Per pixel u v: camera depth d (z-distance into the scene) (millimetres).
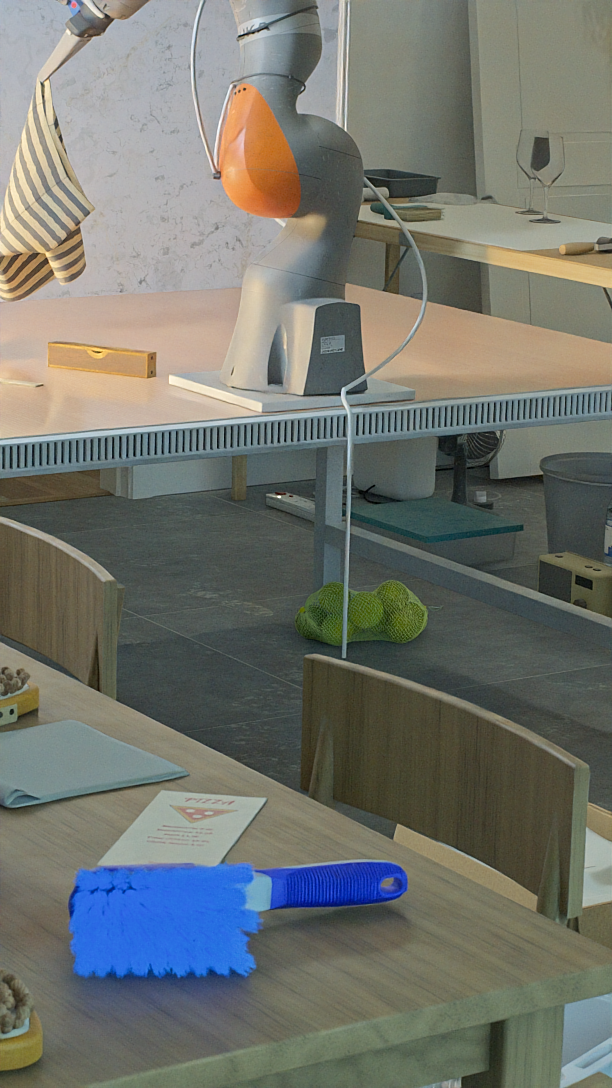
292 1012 2063
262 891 2227
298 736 5317
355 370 4591
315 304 4543
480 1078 2218
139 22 5682
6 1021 1941
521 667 5836
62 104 5627
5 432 4282
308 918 2254
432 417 4628
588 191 7724
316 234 4592
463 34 7654
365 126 7540
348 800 2818
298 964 2156
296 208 4562
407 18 7544
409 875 2359
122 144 5718
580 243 6155
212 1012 2059
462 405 4652
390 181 7213
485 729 2634
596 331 7764
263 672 5750
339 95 5964
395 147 7607
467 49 7671
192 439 4385
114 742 2688
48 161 5107
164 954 2117
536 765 2556
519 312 7614
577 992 2160
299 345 4561
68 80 5623
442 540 6637
